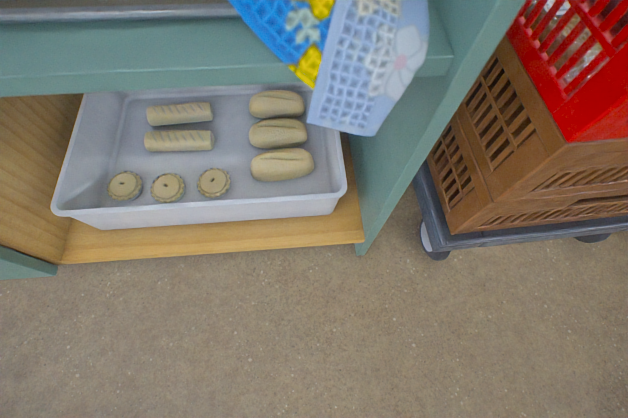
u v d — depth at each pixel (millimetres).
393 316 610
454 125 463
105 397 545
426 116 282
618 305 626
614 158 322
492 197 395
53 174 535
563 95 282
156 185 570
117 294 620
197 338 588
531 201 408
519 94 334
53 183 533
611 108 243
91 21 238
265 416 537
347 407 545
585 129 266
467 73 228
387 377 565
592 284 643
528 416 543
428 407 546
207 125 662
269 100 637
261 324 600
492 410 546
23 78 215
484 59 217
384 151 415
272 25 210
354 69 222
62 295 617
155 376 560
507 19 191
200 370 565
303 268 648
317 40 215
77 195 521
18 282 627
